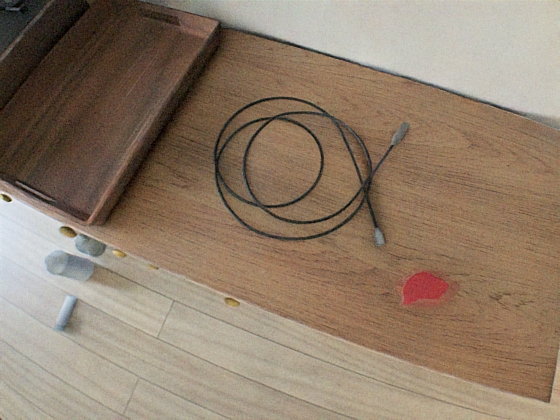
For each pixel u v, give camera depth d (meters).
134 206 0.477
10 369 1.070
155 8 0.590
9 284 1.204
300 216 0.476
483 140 0.533
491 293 0.435
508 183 0.503
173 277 1.244
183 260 0.447
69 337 1.138
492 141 0.533
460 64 0.531
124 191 0.486
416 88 0.573
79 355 1.114
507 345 0.407
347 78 0.579
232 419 1.053
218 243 0.458
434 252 0.458
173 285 1.232
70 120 0.529
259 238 0.462
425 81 0.592
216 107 0.550
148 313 1.187
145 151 0.499
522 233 0.470
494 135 0.538
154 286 1.228
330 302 0.429
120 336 1.150
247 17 0.605
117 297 1.206
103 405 1.050
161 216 0.472
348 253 0.455
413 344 0.409
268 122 0.532
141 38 0.604
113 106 0.541
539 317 0.421
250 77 0.576
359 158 0.515
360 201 0.487
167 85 0.559
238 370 1.119
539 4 0.395
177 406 1.063
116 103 0.543
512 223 0.476
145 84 0.560
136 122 0.528
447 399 1.085
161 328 1.168
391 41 0.542
